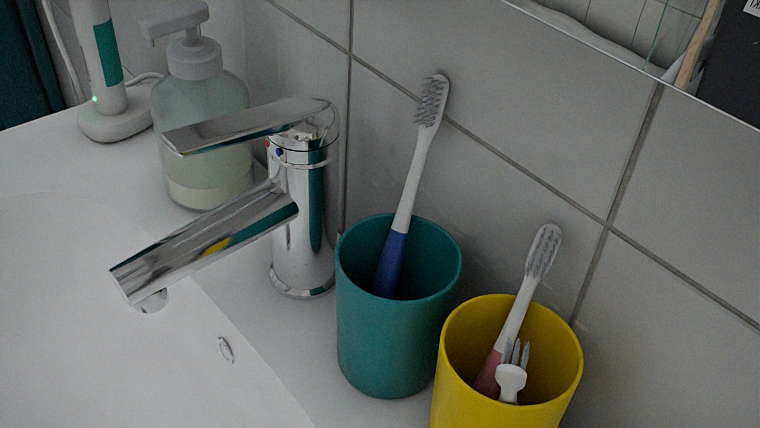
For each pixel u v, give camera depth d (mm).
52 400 557
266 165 615
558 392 384
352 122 483
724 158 284
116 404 557
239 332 476
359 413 435
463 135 401
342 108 485
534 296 411
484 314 390
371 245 437
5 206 562
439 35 382
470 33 364
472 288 455
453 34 373
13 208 566
